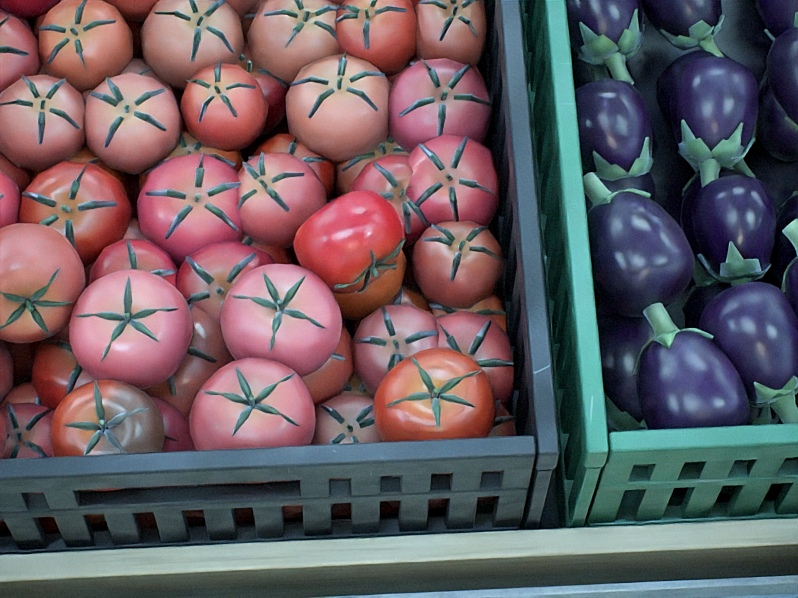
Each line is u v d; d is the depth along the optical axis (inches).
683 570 50.49
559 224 48.89
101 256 49.43
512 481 46.48
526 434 47.95
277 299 46.78
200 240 49.83
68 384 48.04
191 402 48.28
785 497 48.51
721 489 49.53
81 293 47.21
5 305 46.60
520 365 49.33
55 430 45.93
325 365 48.28
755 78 54.58
